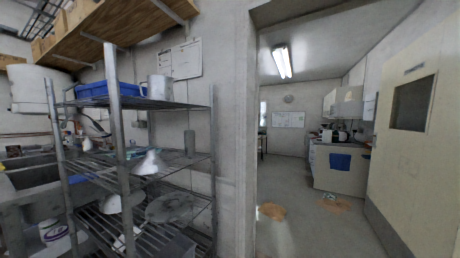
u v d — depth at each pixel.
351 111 1.675
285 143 3.645
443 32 0.690
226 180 0.809
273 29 0.772
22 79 1.319
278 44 1.657
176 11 0.715
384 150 1.135
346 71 2.615
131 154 0.753
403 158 0.910
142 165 0.533
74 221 0.669
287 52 1.762
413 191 0.810
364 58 1.970
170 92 0.564
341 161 1.707
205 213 0.919
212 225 0.844
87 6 0.818
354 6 0.613
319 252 1.013
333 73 2.731
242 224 0.776
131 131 1.242
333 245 1.069
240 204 0.768
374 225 1.209
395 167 0.984
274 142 3.777
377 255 0.991
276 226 1.257
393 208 0.976
